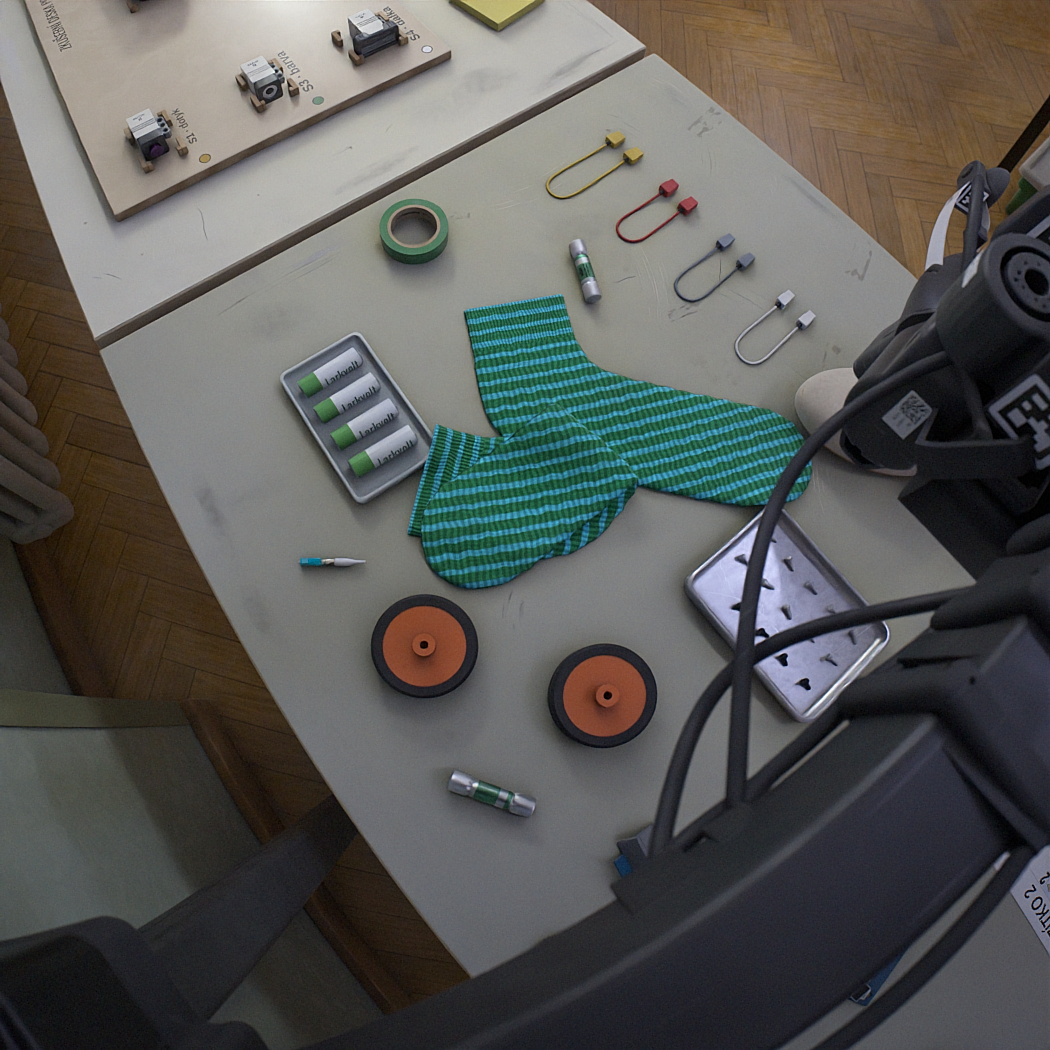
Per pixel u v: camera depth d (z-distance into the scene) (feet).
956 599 0.562
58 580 3.473
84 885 1.273
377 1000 2.015
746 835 0.424
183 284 1.957
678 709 1.281
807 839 0.366
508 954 0.978
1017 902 0.853
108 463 3.933
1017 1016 0.640
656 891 0.411
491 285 1.939
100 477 3.879
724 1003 0.293
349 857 2.670
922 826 0.354
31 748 1.558
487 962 0.969
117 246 2.038
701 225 2.036
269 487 1.615
